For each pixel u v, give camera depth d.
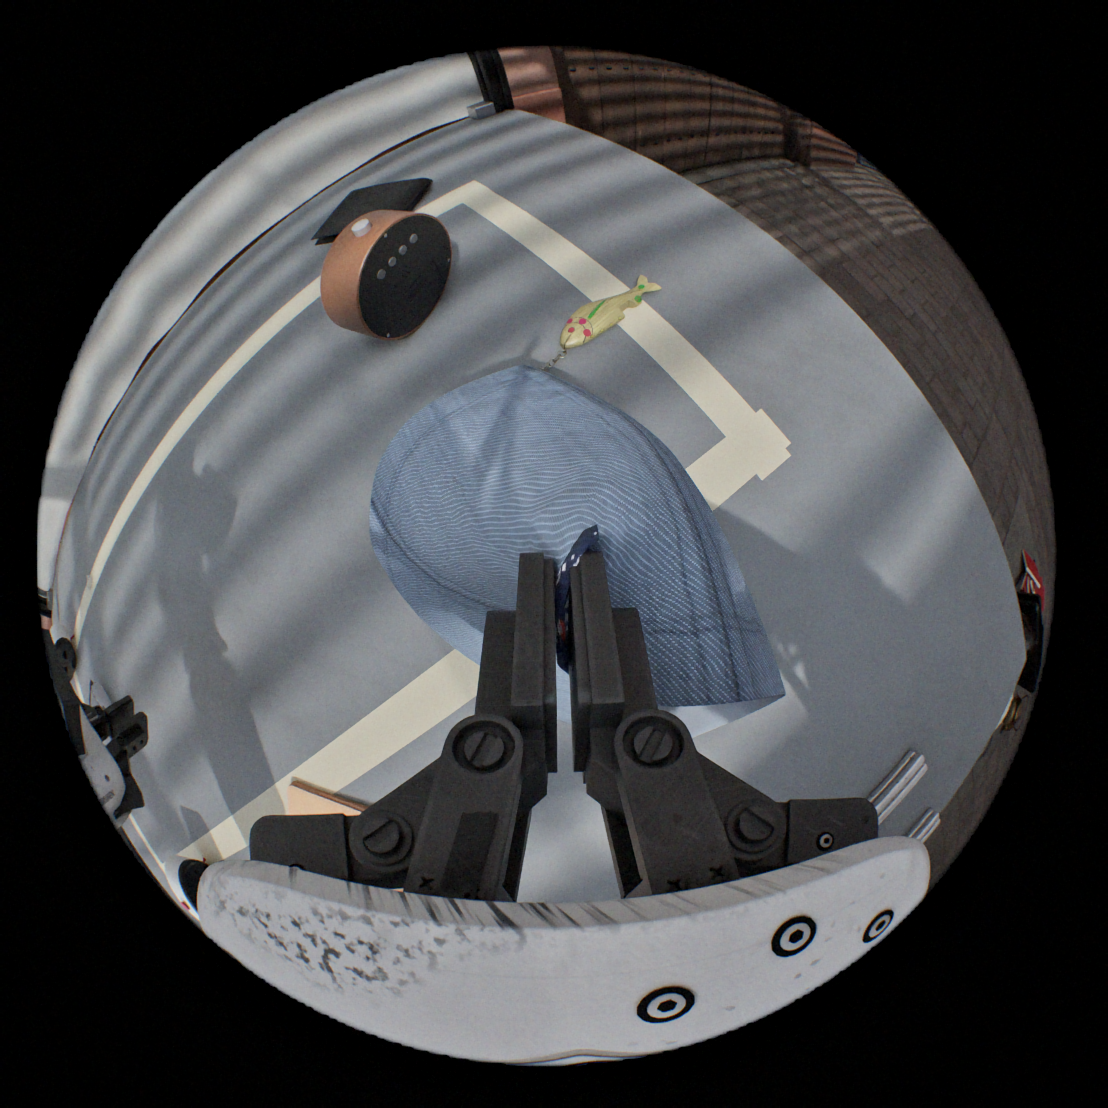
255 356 0.327
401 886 0.056
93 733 0.132
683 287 0.289
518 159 0.333
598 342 0.289
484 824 0.052
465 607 0.181
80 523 0.352
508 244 0.311
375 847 0.051
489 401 0.161
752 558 0.259
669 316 0.287
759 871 0.052
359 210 0.327
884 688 0.236
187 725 0.286
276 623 0.287
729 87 0.594
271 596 0.290
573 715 0.084
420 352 0.303
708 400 0.275
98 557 0.332
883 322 1.026
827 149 0.963
